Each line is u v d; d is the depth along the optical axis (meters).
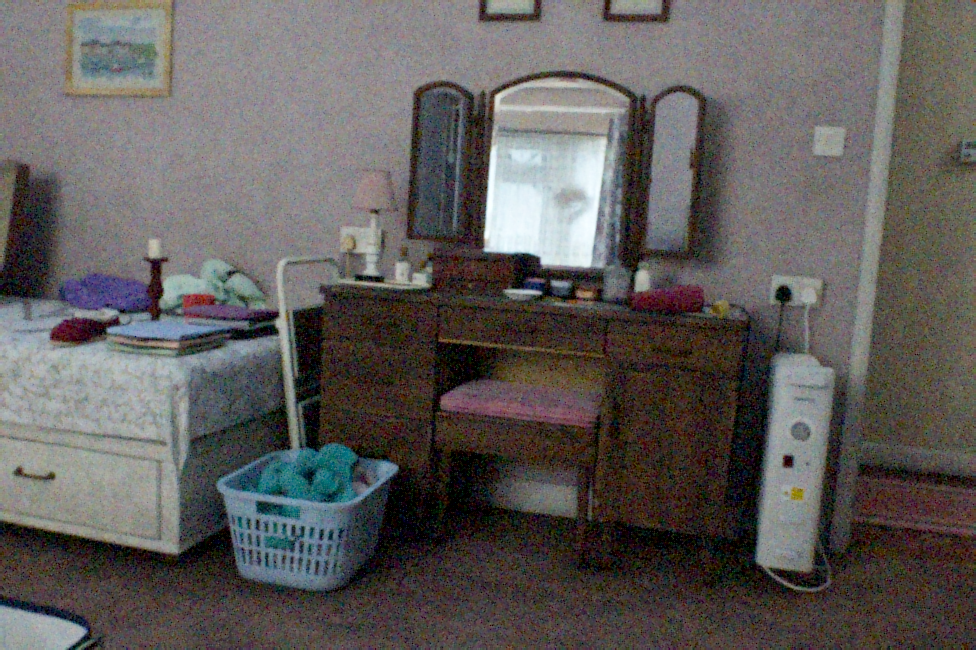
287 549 2.192
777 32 2.590
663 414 2.338
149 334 2.265
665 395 2.332
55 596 2.079
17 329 2.552
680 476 2.343
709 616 2.203
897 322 3.695
